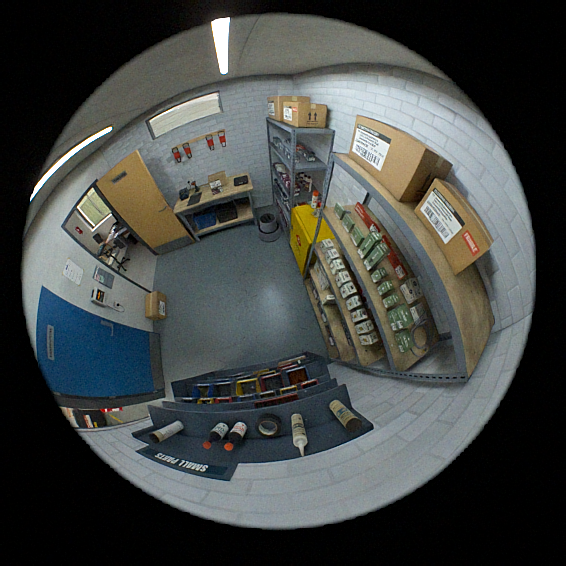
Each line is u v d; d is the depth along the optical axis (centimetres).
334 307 157.9
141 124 87.5
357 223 97.6
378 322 68.0
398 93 26.0
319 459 22.7
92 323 74.6
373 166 50.6
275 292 225.6
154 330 198.1
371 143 44.5
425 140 34.6
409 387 41.5
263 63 47.6
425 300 68.4
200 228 259.5
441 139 24.8
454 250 28.3
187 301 222.6
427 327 60.5
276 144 175.1
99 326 84.0
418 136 37.0
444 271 30.6
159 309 197.3
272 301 219.4
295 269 241.9
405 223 40.2
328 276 127.5
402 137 28.6
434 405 19.3
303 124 98.9
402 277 73.1
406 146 29.4
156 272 251.7
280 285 230.5
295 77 92.4
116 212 148.2
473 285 26.6
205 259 258.8
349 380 91.5
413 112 28.5
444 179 32.9
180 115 113.8
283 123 114.2
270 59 39.3
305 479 14.2
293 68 64.2
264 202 308.0
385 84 27.2
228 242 273.7
